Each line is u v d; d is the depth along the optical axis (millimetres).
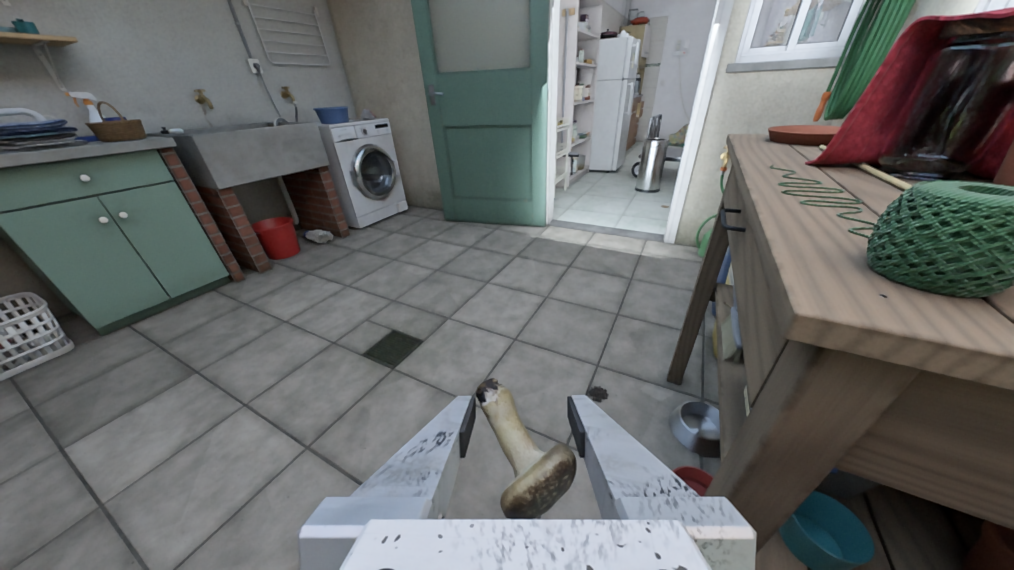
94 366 1479
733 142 744
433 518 87
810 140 664
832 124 1685
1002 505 225
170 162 1719
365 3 2577
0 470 1067
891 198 371
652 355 1402
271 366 1435
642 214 2918
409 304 1816
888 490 504
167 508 946
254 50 2371
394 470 98
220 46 2204
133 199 1639
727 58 1763
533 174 2531
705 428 1089
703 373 1309
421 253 2389
